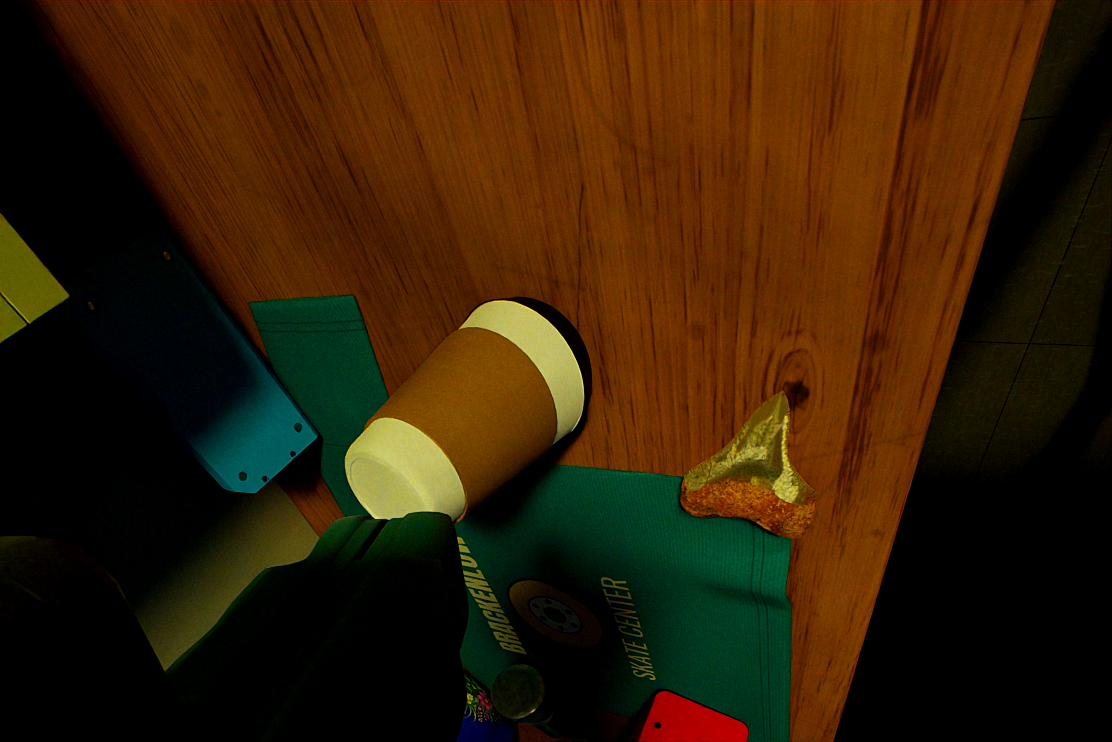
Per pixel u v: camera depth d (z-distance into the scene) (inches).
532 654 21.67
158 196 12.45
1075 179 32.29
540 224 9.13
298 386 15.29
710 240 8.19
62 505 15.64
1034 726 66.76
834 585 12.17
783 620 13.56
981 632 59.76
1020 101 5.91
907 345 8.07
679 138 7.44
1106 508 44.87
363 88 8.77
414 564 3.74
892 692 73.68
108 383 15.82
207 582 19.52
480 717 25.38
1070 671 58.41
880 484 9.90
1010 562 52.15
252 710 2.70
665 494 12.27
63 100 11.61
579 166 8.23
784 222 7.62
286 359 14.60
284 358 14.61
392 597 3.41
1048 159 32.18
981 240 6.90
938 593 58.44
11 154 13.21
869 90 6.33
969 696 67.85
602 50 7.12
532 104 7.91
